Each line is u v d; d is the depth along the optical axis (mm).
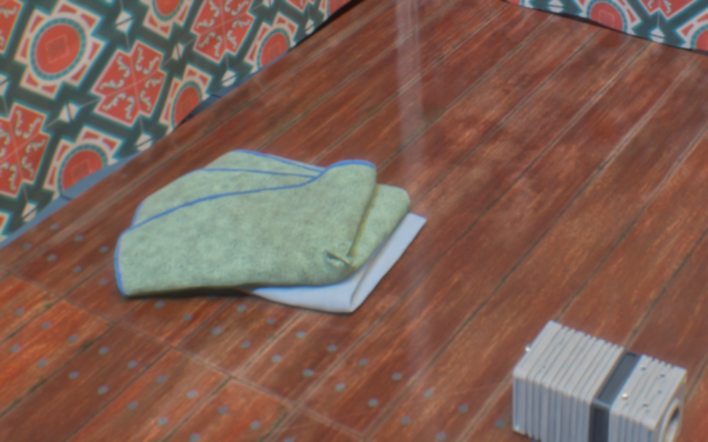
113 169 2167
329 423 738
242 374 773
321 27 1753
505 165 976
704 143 1006
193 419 740
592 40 1155
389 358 787
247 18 1071
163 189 902
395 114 1039
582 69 1108
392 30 1168
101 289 841
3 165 871
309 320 817
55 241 886
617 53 1134
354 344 798
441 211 922
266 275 816
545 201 935
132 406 748
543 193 944
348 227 837
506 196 940
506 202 933
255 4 1075
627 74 1101
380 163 976
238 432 731
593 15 1188
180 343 796
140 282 821
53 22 889
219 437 728
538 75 1098
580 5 1192
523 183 955
